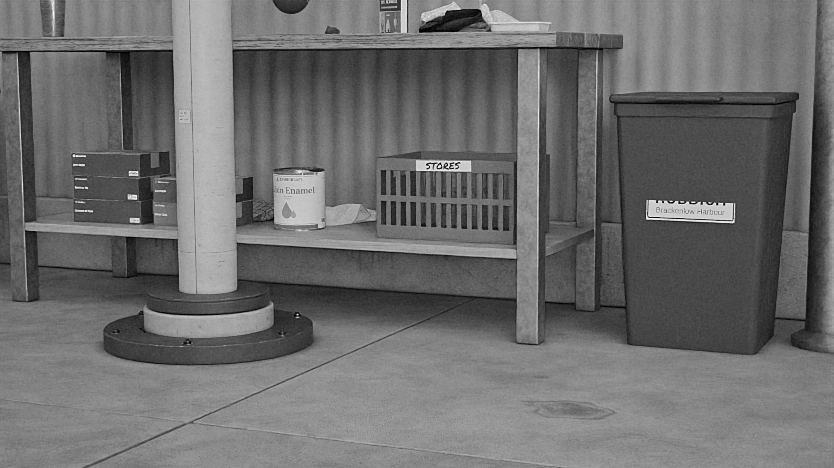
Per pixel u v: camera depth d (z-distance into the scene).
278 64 4.451
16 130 4.140
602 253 4.067
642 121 3.430
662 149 3.421
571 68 4.056
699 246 3.424
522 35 3.440
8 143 4.158
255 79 4.488
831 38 3.386
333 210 4.190
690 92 3.633
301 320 3.646
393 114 4.319
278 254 4.516
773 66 3.823
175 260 4.682
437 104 4.254
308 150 4.456
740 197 3.363
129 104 4.630
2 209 4.959
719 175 3.375
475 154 3.962
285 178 3.929
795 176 3.838
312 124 4.435
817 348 3.447
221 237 3.502
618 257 4.049
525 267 3.530
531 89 3.468
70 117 4.810
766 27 3.829
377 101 4.329
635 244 3.490
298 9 3.440
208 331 3.424
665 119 3.406
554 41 3.408
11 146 4.155
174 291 3.547
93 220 4.166
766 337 3.553
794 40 3.802
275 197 3.968
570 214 4.110
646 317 3.510
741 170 3.351
